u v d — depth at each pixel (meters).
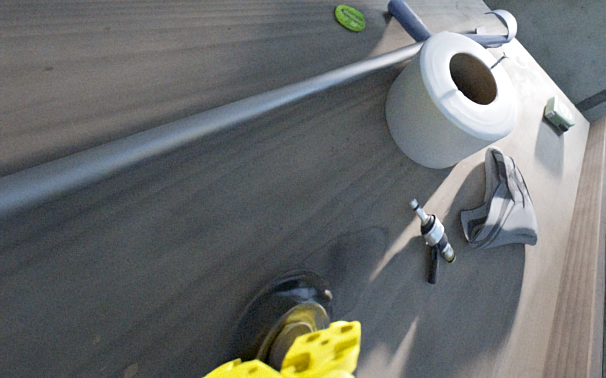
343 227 0.200
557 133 0.493
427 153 0.256
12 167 0.135
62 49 0.175
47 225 0.130
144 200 0.153
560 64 1.523
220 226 0.164
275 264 0.166
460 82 0.340
